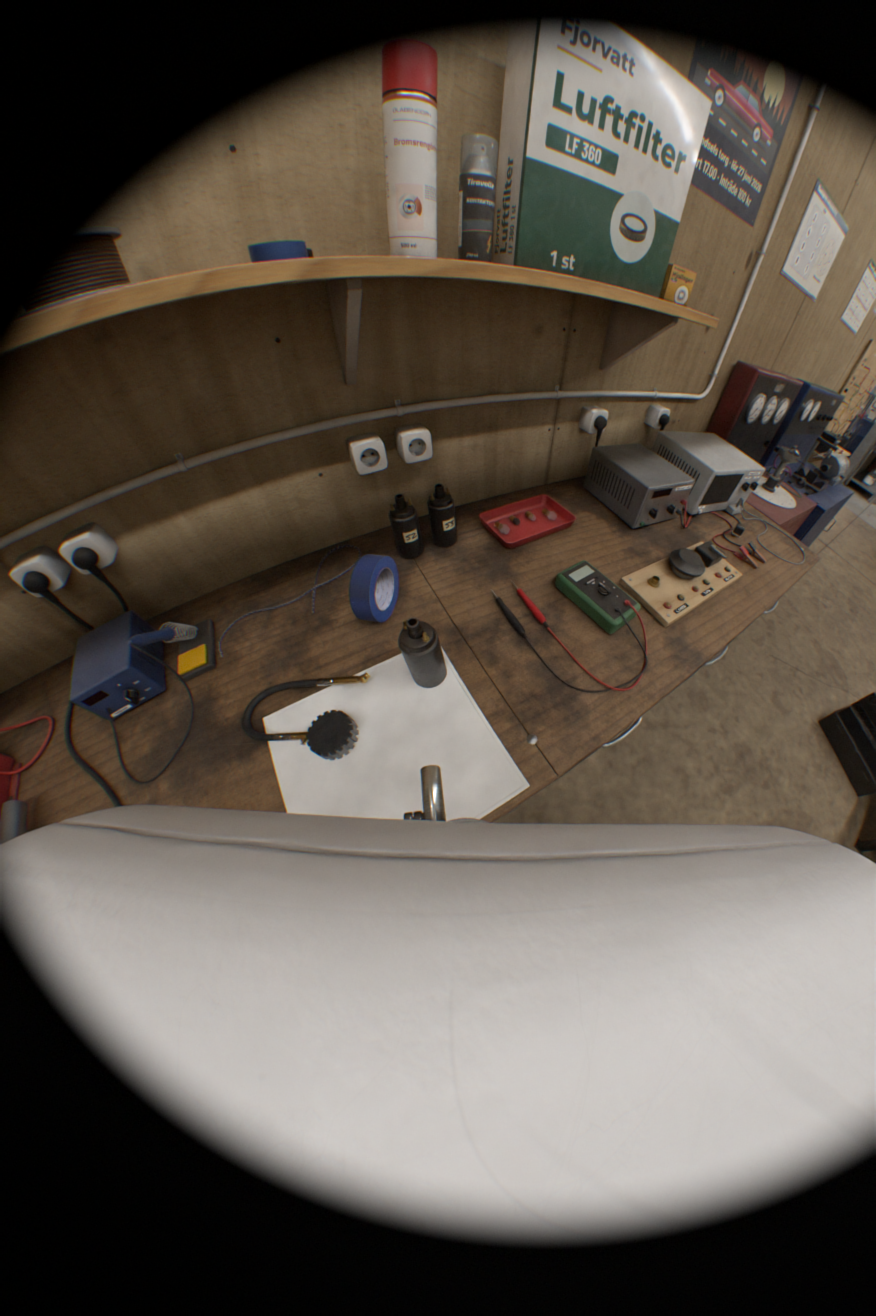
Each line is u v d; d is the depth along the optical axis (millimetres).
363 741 447
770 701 1665
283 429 464
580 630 631
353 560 664
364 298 390
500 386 649
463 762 453
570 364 694
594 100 223
